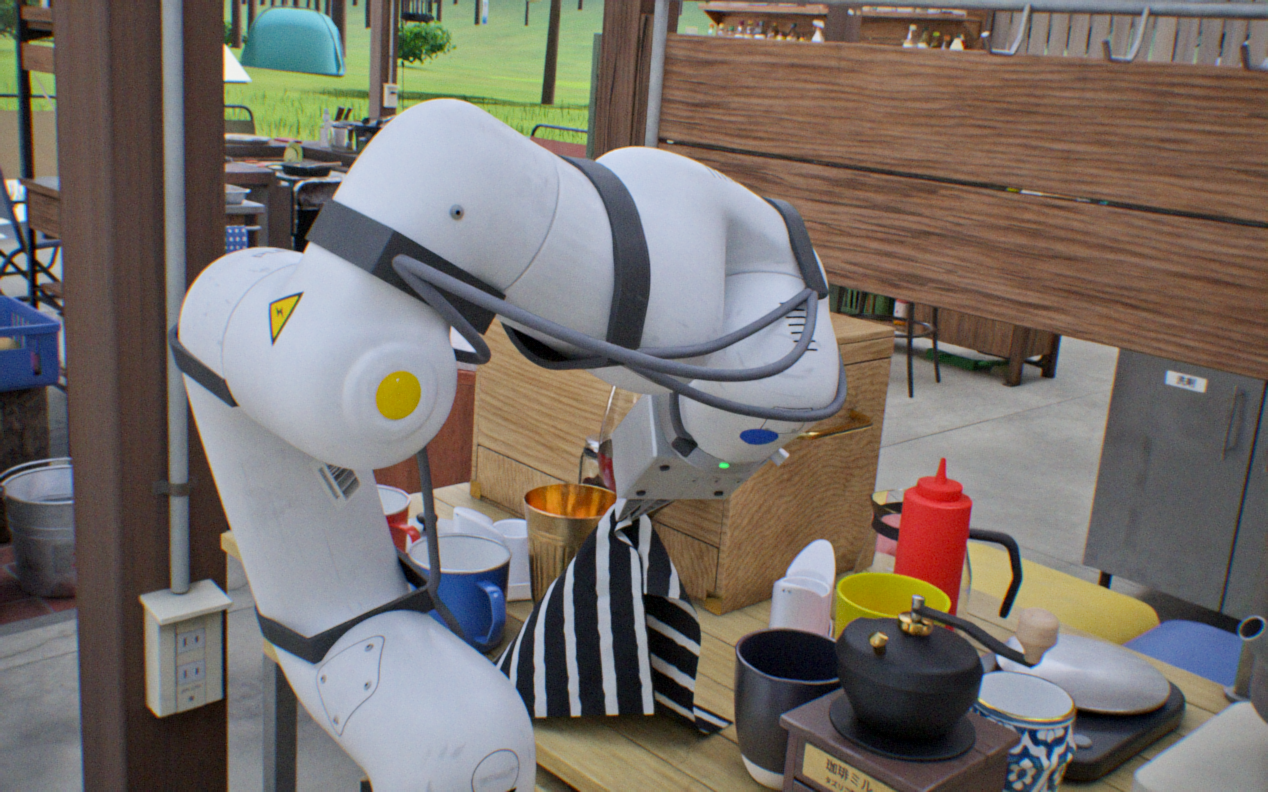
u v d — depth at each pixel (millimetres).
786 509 1213
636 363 531
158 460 1308
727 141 1578
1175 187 1189
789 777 833
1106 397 5375
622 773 912
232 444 635
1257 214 1140
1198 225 1178
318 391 513
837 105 1453
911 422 4763
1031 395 5312
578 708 945
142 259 1249
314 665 670
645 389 637
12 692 2418
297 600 675
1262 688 797
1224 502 2891
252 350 541
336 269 522
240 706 2430
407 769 603
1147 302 1221
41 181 4027
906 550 1062
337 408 516
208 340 578
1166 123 1188
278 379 522
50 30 4027
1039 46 7667
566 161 595
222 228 1298
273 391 526
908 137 1390
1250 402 2824
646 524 935
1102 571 3176
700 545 1188
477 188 529
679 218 624
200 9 1231
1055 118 1266
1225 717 909
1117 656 1089
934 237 1382
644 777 909
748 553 1188
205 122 1260
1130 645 1653
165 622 1300
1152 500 3012
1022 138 1294
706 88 1592
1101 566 3125
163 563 1338
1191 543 2957
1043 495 4033
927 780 762
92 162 1228
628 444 809
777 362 586
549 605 959
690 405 706
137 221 1237
